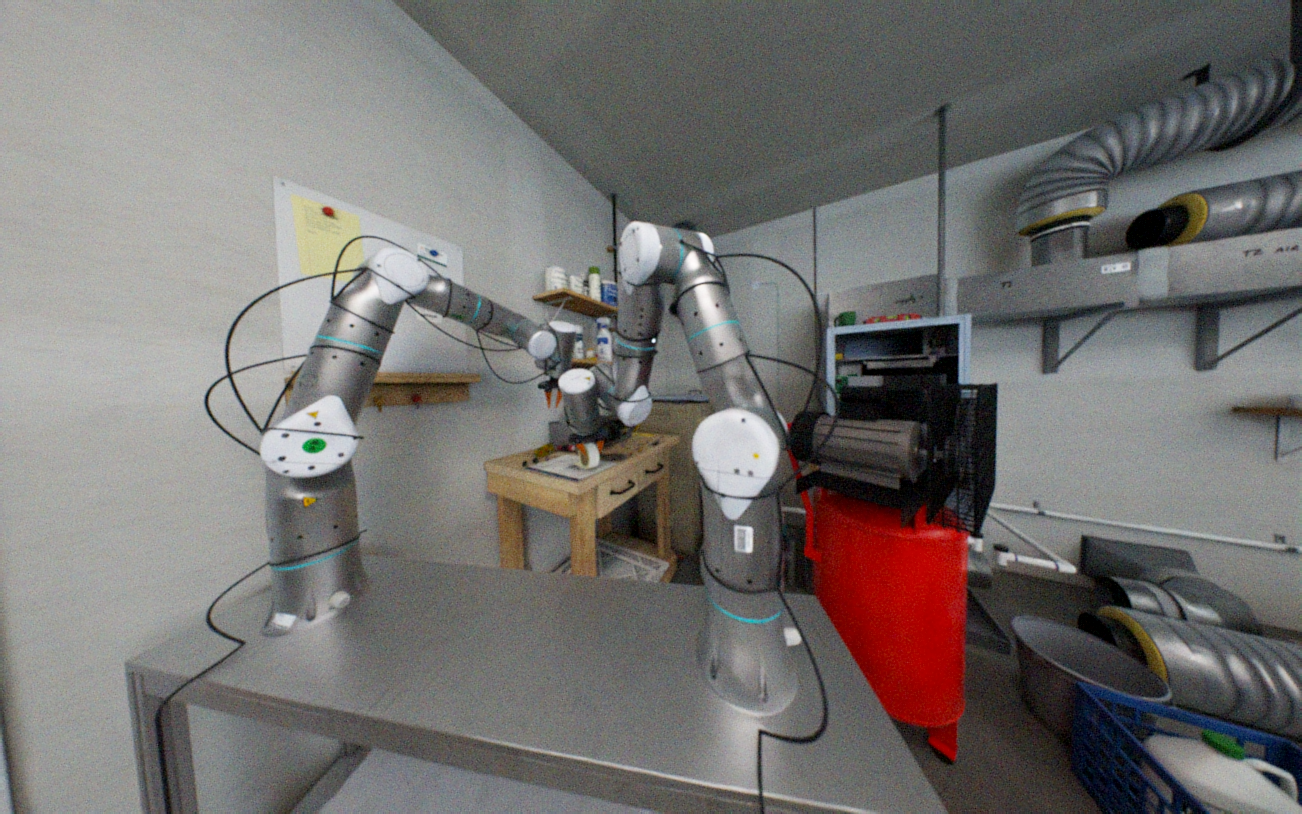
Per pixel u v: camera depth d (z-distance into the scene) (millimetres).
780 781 308
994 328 1573
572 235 1566
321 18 737
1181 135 1016
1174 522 1299
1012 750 820
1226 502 1228
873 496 710
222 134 609
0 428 434
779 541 394
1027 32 982
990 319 1433
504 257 1205
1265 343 1168
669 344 2634
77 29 481
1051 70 1108
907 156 1539
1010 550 1574
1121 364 1359
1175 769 627
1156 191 1289
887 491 727
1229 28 970
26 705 445
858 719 363
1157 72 1116
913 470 714
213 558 599
